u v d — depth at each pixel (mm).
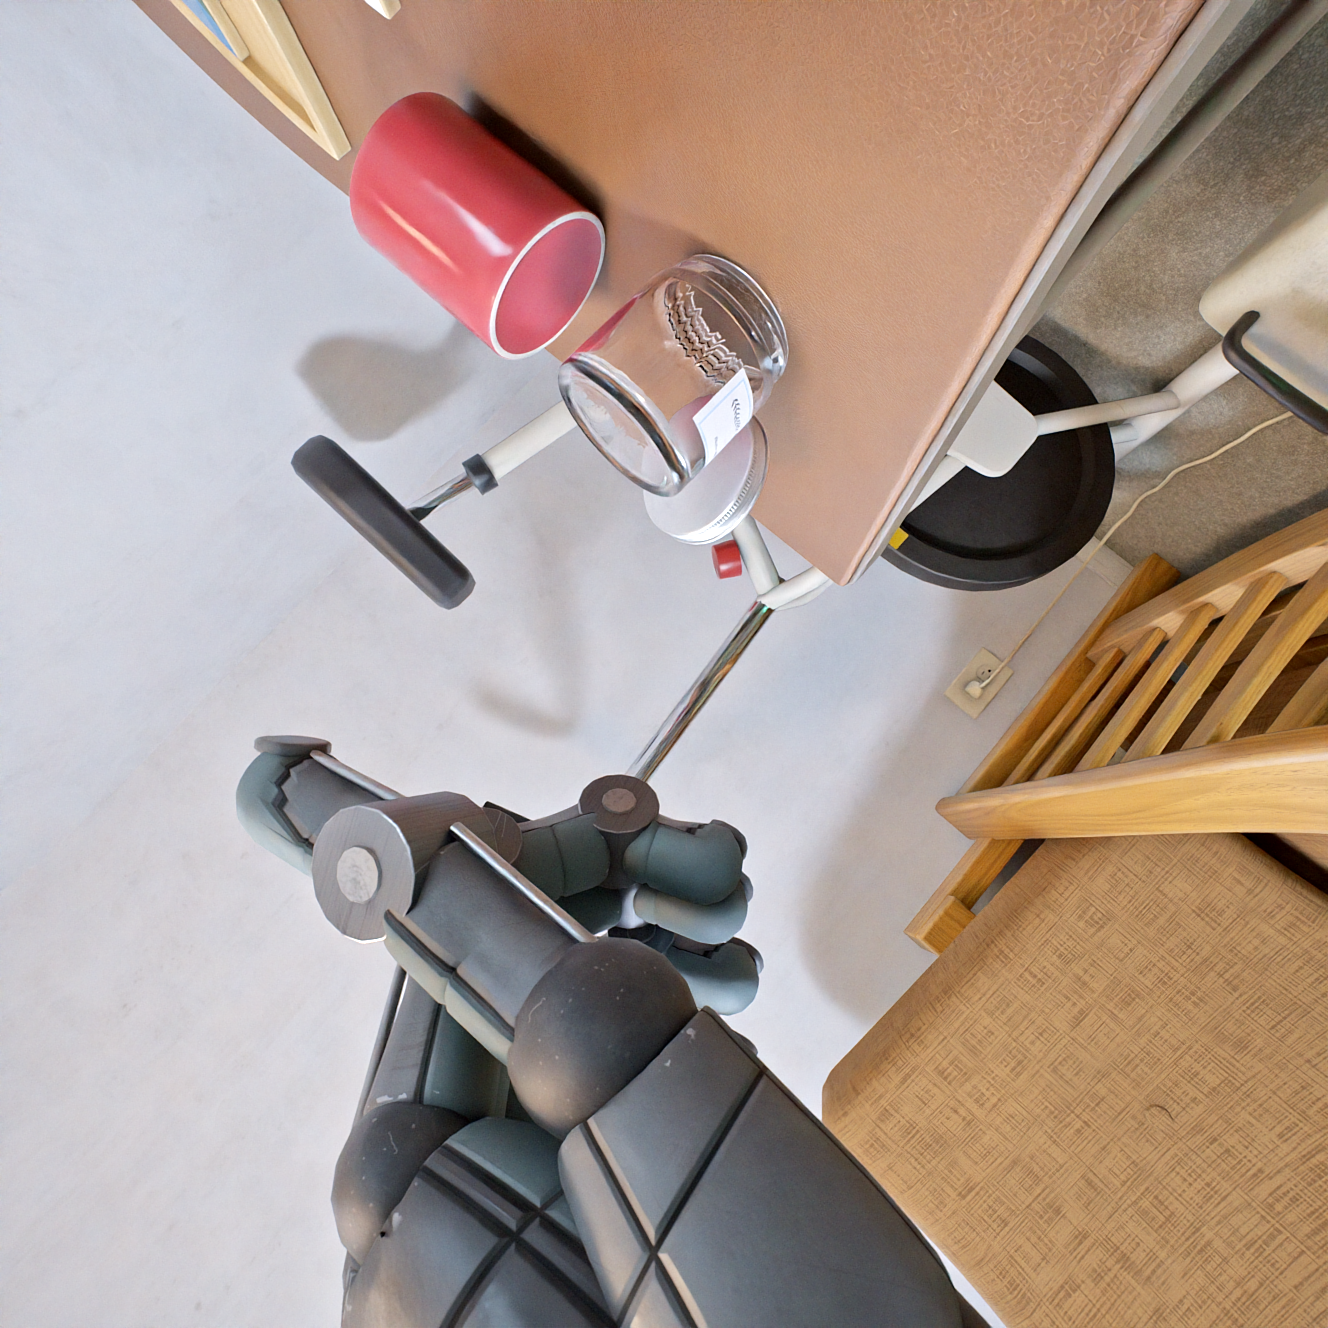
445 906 106
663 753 910
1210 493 1098
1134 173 528
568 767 1308
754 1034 1198
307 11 418
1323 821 523
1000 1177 875
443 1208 90
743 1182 83
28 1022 1244
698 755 1304
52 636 1008
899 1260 83
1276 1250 829
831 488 407
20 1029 1242
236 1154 1183
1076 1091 863
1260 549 877
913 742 1296
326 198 890
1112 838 876
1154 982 852
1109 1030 859
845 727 1306
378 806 111
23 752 1110
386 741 1331
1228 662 958
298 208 871
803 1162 87
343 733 1337
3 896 1292
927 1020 915
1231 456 1028
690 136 275
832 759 1294
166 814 1315
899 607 1353
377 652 1370
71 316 774
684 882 148
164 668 1224
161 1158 1188
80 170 718
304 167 845
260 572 1257
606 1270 83
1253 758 523
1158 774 636
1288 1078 827
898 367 295
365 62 408
